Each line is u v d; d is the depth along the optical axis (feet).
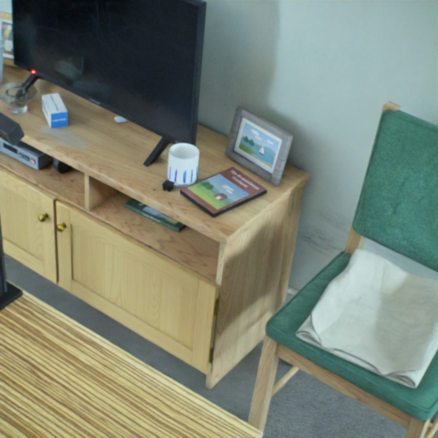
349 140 7.700
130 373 4.786
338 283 6.962
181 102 7.646
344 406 8.275
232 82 8.194
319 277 7.285
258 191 7.662
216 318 7.773
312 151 8.003
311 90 7.697
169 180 7.647
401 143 6.872
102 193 8.256
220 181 7.737
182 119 7.732
